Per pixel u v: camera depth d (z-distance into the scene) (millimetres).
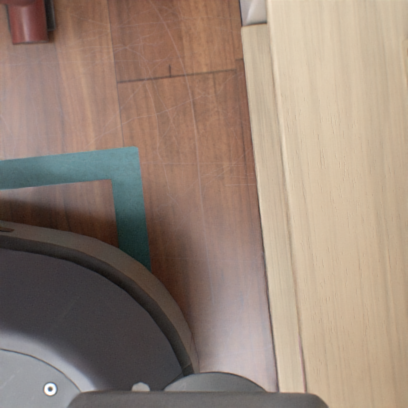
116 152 960
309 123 500
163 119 959
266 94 857
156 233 965
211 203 963
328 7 497
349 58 498
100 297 756
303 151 500
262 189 862
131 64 956
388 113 499
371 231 502
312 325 505
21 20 919
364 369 506
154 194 963
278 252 864
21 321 717
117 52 956
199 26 954
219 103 958
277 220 863
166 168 961
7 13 946
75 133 960
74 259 781
